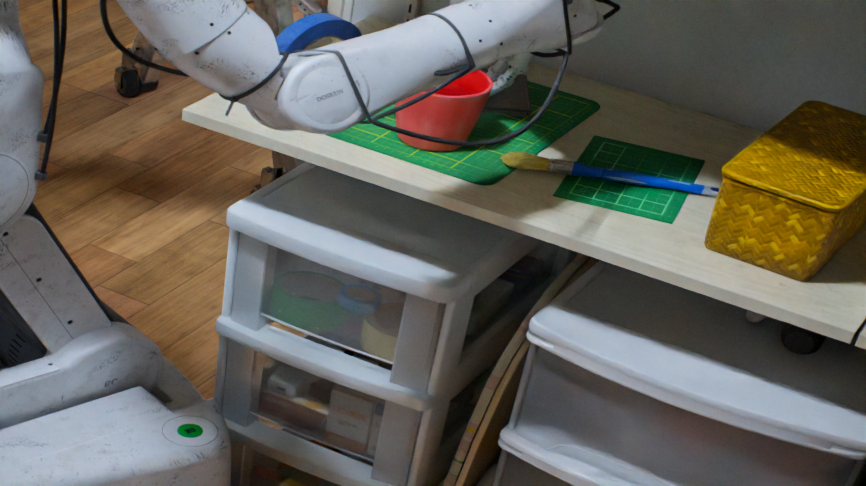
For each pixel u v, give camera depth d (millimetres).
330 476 2150
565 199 1824
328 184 2077
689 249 1758
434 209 2051
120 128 3352
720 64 2032
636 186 1867
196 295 2841
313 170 2105
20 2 3863
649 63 2079
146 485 1918
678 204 1840
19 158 1705
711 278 1709
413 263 1927
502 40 1613
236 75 1477
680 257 1740
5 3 1627
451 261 1946
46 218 3008
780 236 1701
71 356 1958
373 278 1923
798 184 1685
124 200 3098
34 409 1957
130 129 3353
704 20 2010
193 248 2975
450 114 1836
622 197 1839
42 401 1957
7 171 1705
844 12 1916
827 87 1980
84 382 1984
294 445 2183
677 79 2073
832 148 1771
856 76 1954
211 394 2596
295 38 1879
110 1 3923
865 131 1821
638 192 1854
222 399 2213
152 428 1961
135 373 2033
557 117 2001
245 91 1494
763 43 1989
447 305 1922
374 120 1537
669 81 2080
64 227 2988
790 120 1822
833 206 1650
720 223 1731
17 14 1643
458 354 2017
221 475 1974
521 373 2007
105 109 3419
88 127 3340
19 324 1924
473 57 1599
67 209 3045
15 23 1639
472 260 1954
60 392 1967
